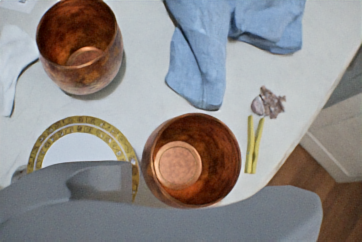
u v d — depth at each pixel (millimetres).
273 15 327
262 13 334
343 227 1314
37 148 222
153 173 221
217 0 311
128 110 327
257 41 367
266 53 380
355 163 1104
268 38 337
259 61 374
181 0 317
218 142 297
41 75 316
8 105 298
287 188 108
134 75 338
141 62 343
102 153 227
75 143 224
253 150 334
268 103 355
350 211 1342
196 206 221
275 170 353
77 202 70
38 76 315
